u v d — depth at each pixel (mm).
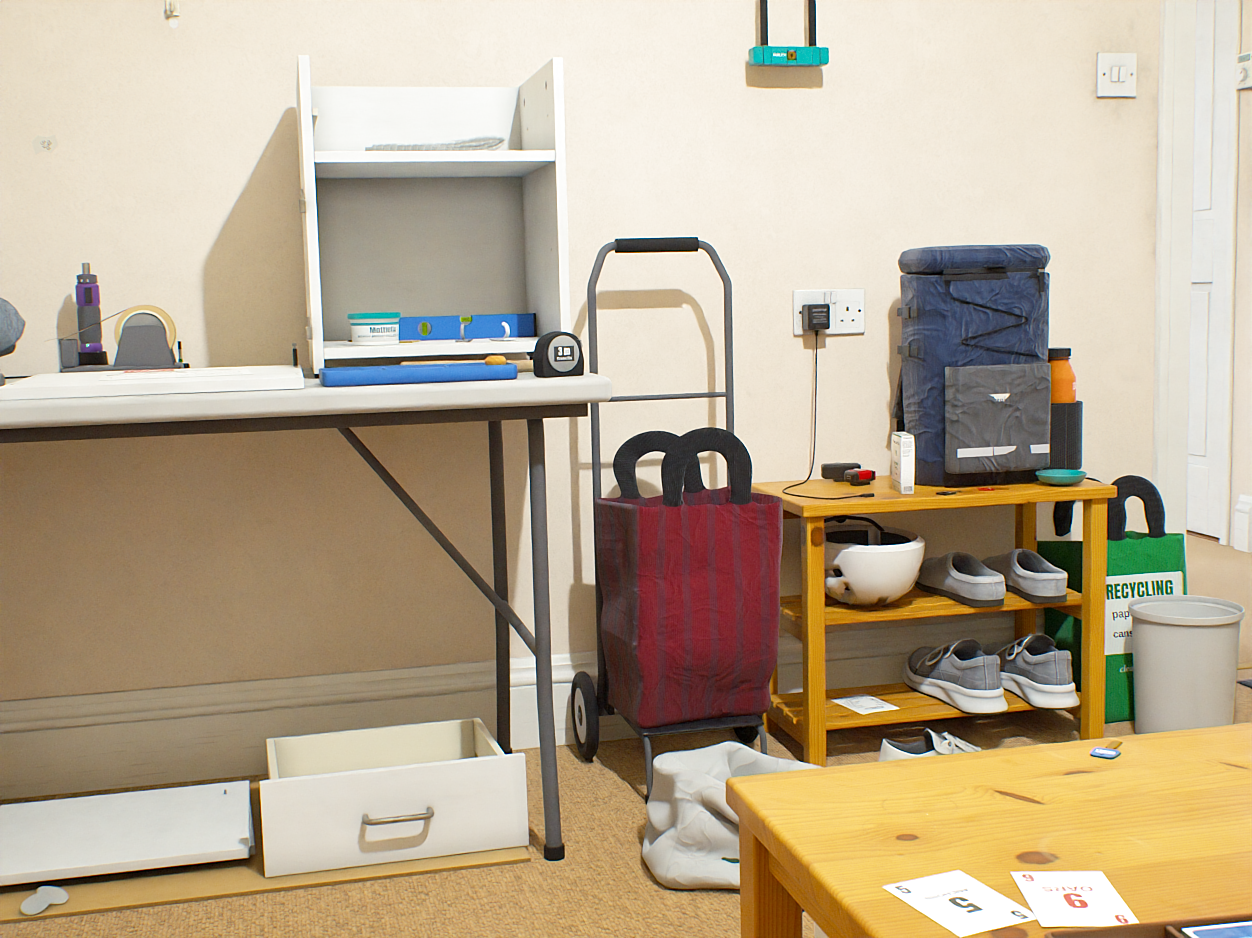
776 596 2532
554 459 2790
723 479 2872
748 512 2527
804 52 2754
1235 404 4635
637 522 2473
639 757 2746
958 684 2736
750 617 2523
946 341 2692
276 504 2680
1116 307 3029
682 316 2818
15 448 2566
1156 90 2996
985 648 2942
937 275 2683
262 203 2617
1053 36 2932
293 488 2683
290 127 2614
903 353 2762
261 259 2627
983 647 2953
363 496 2714
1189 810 1152
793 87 2819
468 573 2440
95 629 2630
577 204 2747
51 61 2512
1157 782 1217
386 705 2744
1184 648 2667
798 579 2931
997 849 1084
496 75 2687
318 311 2272
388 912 2090
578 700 2753
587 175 2746
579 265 2761
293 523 2690
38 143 2521
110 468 2606
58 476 2587
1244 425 4598
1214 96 4711
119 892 2167
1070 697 2707
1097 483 2730
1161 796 1184
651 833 2284
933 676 2814
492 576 2787
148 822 2360
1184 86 2994
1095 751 1291
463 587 2776
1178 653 2673
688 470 2690
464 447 2748
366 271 2608
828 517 2932
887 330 2918
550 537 2805
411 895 2147
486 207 2642
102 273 2568
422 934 2016
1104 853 1071
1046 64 2935
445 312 2646
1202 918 914
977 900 994
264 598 2693
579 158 2739
